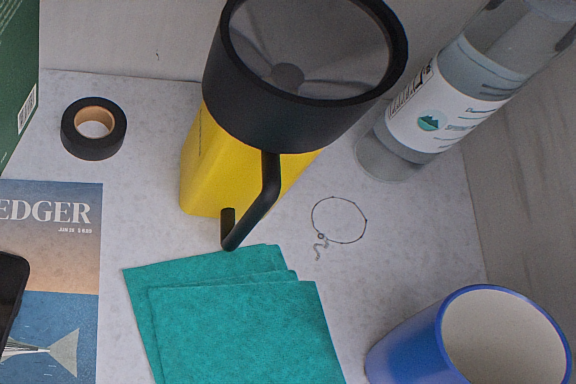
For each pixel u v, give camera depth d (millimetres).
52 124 502
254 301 425
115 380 410
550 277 379
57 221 456
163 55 497
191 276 437
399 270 441
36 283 436
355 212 462
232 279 434
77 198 463
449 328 382
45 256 445
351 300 432
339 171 477
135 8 454
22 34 397
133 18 463
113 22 470
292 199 467
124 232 458
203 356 409
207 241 454
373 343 418
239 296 427
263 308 423
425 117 399
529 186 406
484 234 444
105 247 453
